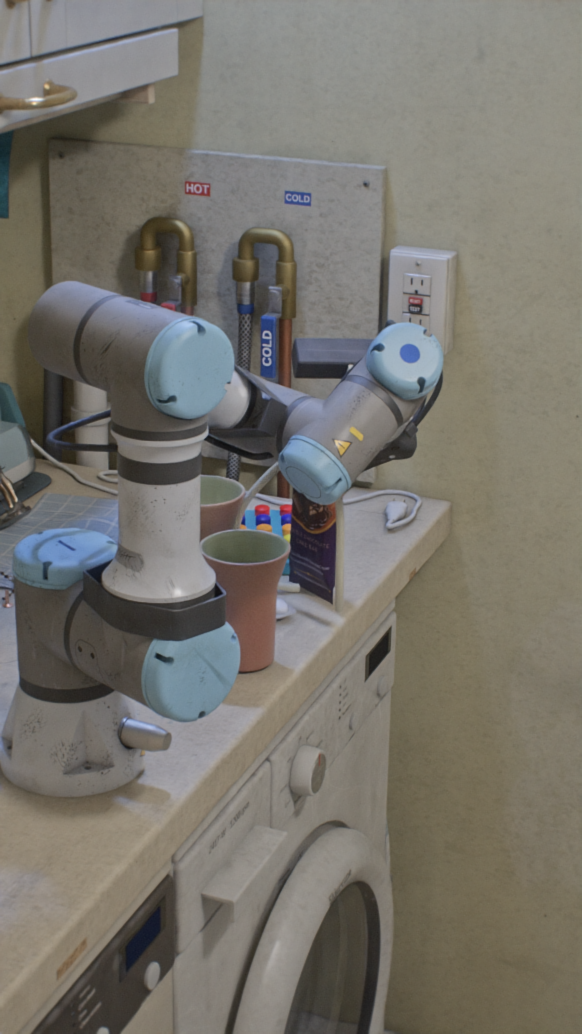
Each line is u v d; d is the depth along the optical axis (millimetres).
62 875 1418
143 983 1562
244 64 2096
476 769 2307
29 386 2365
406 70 2025
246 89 2106
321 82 2068
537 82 1973
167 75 2014
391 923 2137
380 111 2053
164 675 1387
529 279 2055
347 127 2075
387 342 1501
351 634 1893
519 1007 2410
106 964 1482
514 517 2165
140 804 1520
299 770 1838
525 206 2027
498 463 2148
